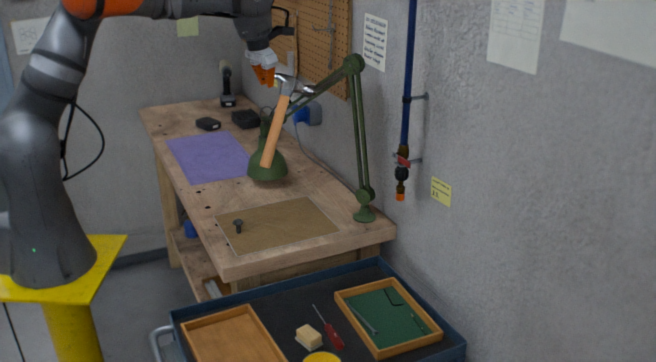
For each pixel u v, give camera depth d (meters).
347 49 1.713
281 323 1.379
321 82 1.620
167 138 2.294
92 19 1.257
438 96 1.370
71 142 2.593
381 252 1.802
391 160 1.637
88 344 1.577
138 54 2.577
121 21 2.482
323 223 1.671
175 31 2.612
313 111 2.006
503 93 1.159
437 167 1.430
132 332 2.499
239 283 1.536
